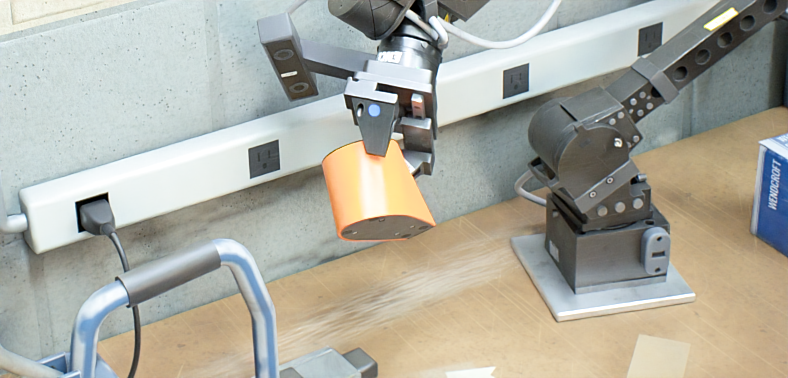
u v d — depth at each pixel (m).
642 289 1.509
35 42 1.374
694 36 1.471
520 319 1.494
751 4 1.459
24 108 1.392
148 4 1.416
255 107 1.511
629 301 1.492
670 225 1.628
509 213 1.671
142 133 1.460
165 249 1.519
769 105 1.861
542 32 1.652
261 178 1.485
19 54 1.371
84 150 1.437
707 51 1.491
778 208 1.555
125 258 1.354
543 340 1.461
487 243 1.620
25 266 1.450
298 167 1.502
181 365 1.462
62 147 1.424
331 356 1.404
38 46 1.377
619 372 1.409
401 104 1.346
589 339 1.457
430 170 1.390
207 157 1.447
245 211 1.549
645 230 1.491
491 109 1.594
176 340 1.499
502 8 1.614
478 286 1.549
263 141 1.471
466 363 1.436
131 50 1.423
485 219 1.663
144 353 1.483
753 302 1.494
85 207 1.395
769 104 1.860
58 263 1.466
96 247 1.480
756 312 1.479
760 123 1.816
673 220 1.637
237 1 1.459
